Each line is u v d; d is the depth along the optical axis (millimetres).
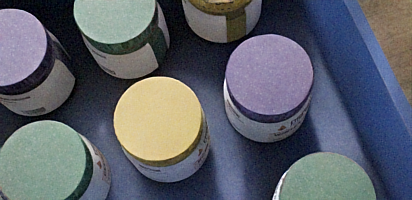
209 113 514
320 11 487
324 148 498
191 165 455
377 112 436
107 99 523
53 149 423
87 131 515
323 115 507
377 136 456
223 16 476
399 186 447
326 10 470
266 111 423
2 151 424
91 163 433
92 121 517
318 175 406
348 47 449
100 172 450
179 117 425
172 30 541
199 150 446
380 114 431
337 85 511
